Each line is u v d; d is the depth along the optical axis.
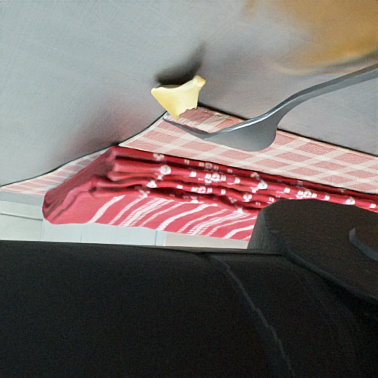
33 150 0.365
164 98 0.248
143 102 0.265
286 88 0.233
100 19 0.194
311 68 0.213
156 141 0.314
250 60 0.212
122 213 0.447
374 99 0.235
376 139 0.280
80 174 0.383
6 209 1.303
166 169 0.332
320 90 0.210
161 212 0.442
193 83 0.216
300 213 0.059
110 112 0.282
